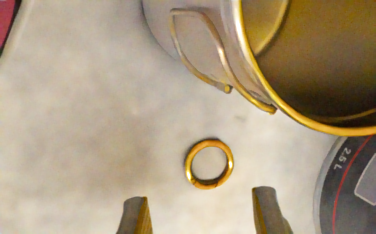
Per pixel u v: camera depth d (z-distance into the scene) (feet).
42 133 0.905
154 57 0.936
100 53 0.902
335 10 0.837
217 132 1.017
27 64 0.867
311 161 1.110
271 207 0.798
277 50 0.953
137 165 0.980
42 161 0.918
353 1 0.792
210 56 0.637
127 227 0.789
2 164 0.897
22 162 0.907
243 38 0.479
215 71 0.684
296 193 1.119
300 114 0.523
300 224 1.145
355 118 0.592
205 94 0.988
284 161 1.087
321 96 0.701
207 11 0.568
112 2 0.886
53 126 0.908
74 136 0.925
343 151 1.081
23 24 0.849
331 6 0.849
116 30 0.901
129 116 0.949
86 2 0.872
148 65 0.936
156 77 0.947
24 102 0.881
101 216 0.983
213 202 1.056
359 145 1.051
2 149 0.890
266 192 0.837
